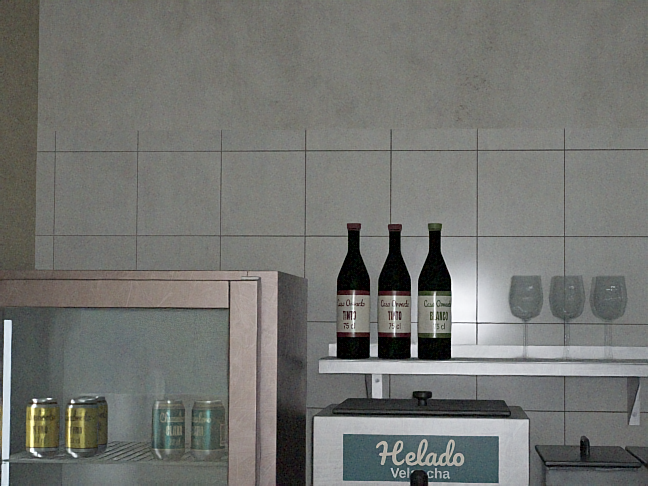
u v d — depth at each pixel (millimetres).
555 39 3360
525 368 3081
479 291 3345
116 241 3430
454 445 2789
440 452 2791
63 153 3453
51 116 3462
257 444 2738
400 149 3379
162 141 3432
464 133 3367
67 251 3440
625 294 3314
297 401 3147
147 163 3432
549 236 3337
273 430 2788
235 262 3401
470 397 3335
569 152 3342
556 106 3352
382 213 3375
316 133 3399
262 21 3426
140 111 3442
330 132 3396
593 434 3305
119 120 3446
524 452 2777
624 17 3348
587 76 3349
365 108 3393
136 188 3432
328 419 2815
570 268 3329
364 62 3399
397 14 3397
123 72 3451
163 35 3447
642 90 3336
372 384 3354
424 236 3363
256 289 2740
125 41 3454
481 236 3351
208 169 3418
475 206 3356
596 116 3343
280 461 2848
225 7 3436
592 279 3323
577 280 3326
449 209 3361
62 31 3470
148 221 3425
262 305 2802
